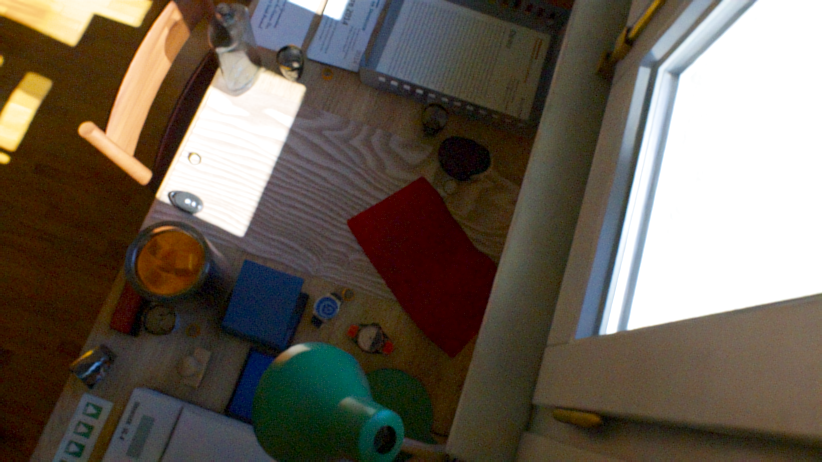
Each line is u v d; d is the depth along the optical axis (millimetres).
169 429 795
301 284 842
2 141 1743
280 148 978
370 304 916
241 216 941
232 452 780
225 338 888
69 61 1831
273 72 1020
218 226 934
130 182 1733
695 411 290
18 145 1743
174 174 954
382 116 1009
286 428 498
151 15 1895
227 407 848
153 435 791
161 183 1036
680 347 325
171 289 749
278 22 1045
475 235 957
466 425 599
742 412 254
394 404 854
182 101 1065
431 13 1063
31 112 1775
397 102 1018
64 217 1691
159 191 946
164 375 867
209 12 1027
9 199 1695
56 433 835
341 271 926
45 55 1832
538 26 1075
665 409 319
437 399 882
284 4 1057
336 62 1024
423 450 478
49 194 1707
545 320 635
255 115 992
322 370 518
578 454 437
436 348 904
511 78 1035
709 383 286
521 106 1021
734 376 269
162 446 788
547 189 678
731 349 278
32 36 1848
